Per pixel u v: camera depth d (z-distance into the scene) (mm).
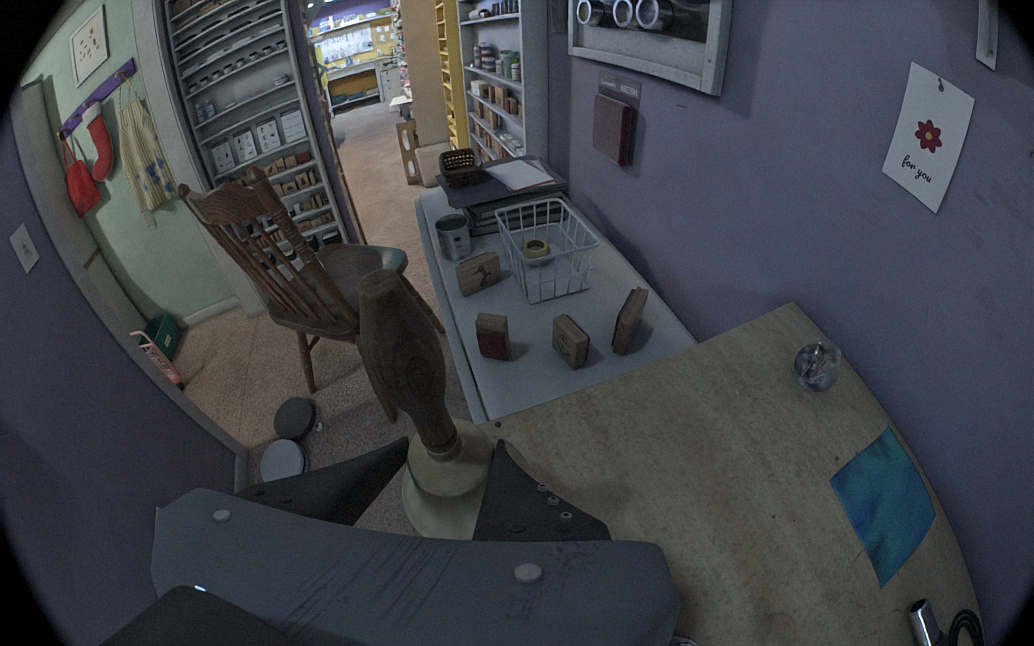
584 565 63
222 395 1316
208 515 59
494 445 203
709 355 340
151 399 645
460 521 171
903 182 195
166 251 1285
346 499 107
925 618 81
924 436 212
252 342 1552
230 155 1184
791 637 147
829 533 199
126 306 1224
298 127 1278
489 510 100
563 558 66
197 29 664
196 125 967
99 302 455
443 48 1749
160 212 1136
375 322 95
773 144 345
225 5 643
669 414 298
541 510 98
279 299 955
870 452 240
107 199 852
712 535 222
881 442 244
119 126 684
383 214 2340
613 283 641
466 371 544
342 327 985
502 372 517
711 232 518
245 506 69
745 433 279
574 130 830
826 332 352
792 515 220
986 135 78
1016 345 92
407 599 50
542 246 675
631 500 249
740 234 460
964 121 97
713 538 220
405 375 105
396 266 1171
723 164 442
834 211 296
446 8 1351
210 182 1178
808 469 245
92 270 894
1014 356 95
